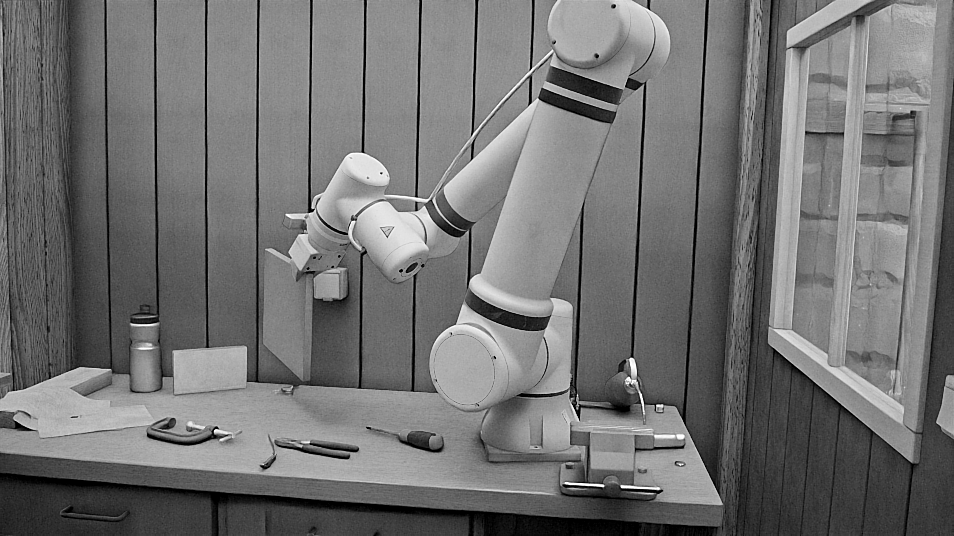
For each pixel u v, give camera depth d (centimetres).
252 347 210.4
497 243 140.6
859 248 200.1
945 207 96.0
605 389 194.8
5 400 172.5
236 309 209.8
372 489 145.7
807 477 144.6
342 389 206.0
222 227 207.8
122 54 205.7
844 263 133.2
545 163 133.8
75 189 210.8
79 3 205.4
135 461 151.0
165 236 209.7
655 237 197.1
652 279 198.2
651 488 132.9
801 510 147.1
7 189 185.3
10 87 184.4
